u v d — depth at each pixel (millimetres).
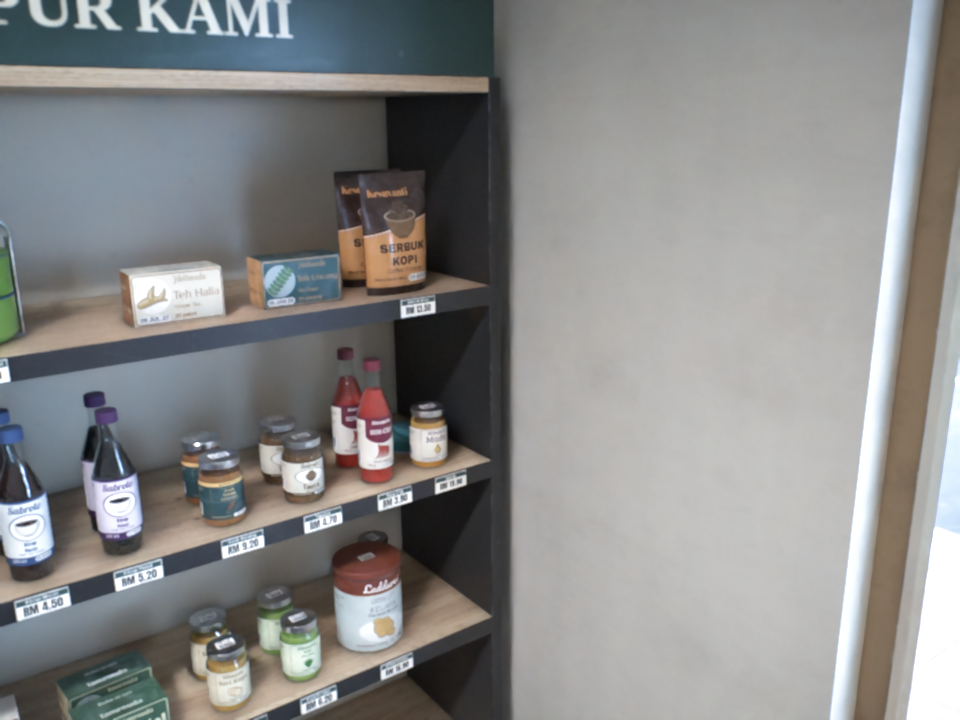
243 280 1629
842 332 1101
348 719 1951
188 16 1159
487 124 1489
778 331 1178
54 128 1404
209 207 1581
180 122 1519
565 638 1693
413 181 1492
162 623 1698
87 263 1477
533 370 1634
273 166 1636
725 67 1177
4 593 1198
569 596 1660
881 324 1071
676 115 1258
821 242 1104
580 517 1592
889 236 1038
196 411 1648
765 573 1265
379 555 1645
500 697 1808
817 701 1228
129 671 1450
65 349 1152
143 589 1660
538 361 1617
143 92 1316
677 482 1379
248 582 1793
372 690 2049
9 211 1390
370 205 1438
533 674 1805
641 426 1424
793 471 1196
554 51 1443
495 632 1758
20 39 1050
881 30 997
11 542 1204
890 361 1104
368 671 1577
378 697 2024
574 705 1705
